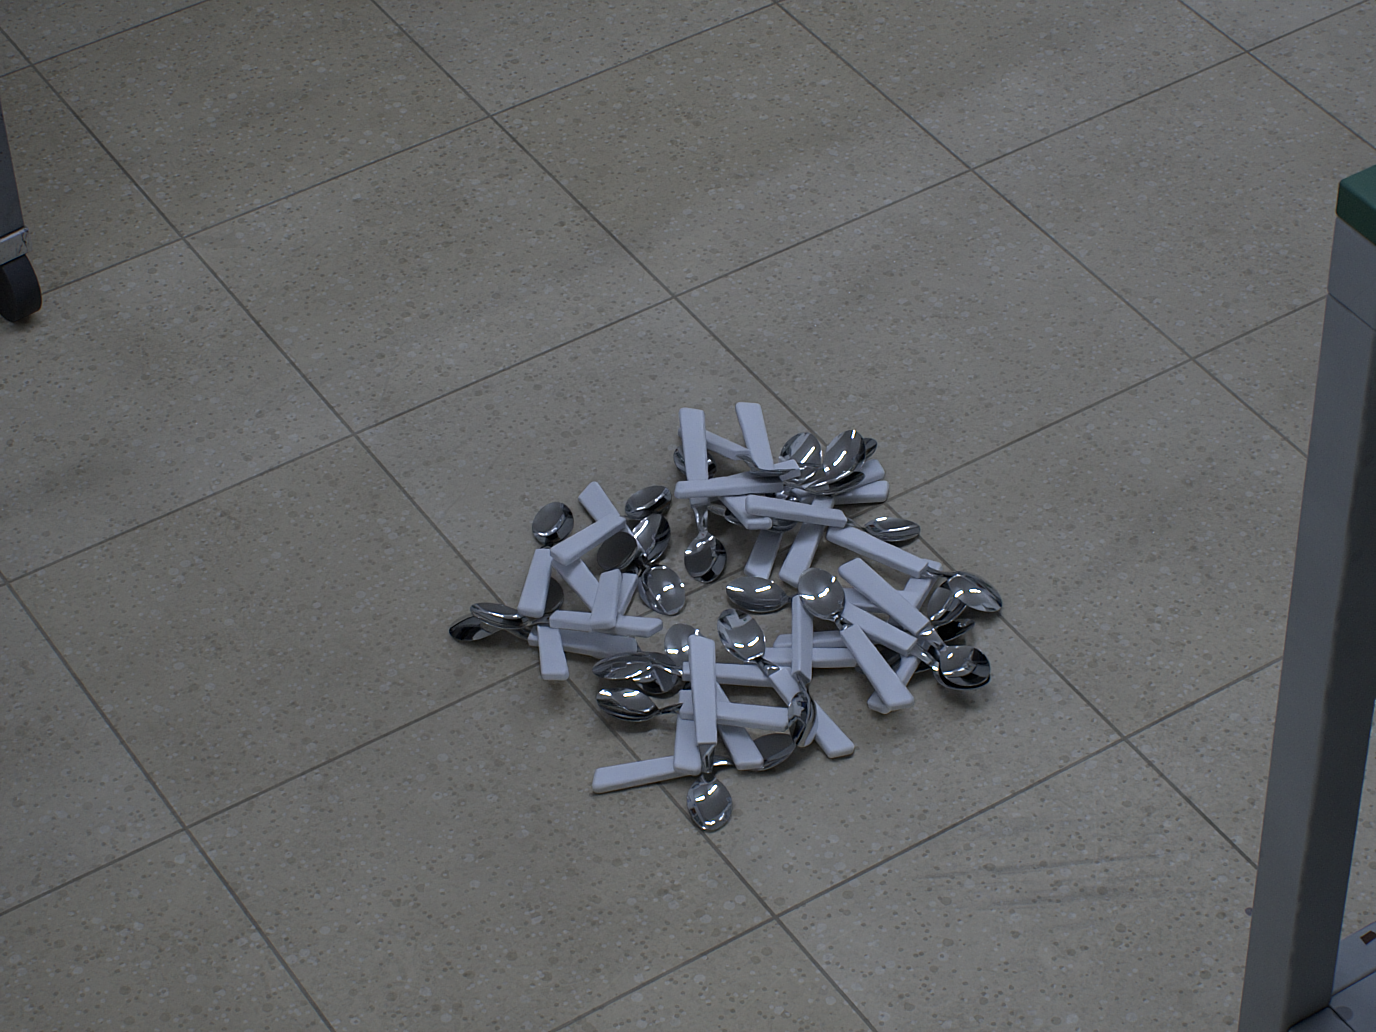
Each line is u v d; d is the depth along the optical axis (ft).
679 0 10.709
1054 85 10.342
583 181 10.076
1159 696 8.543
